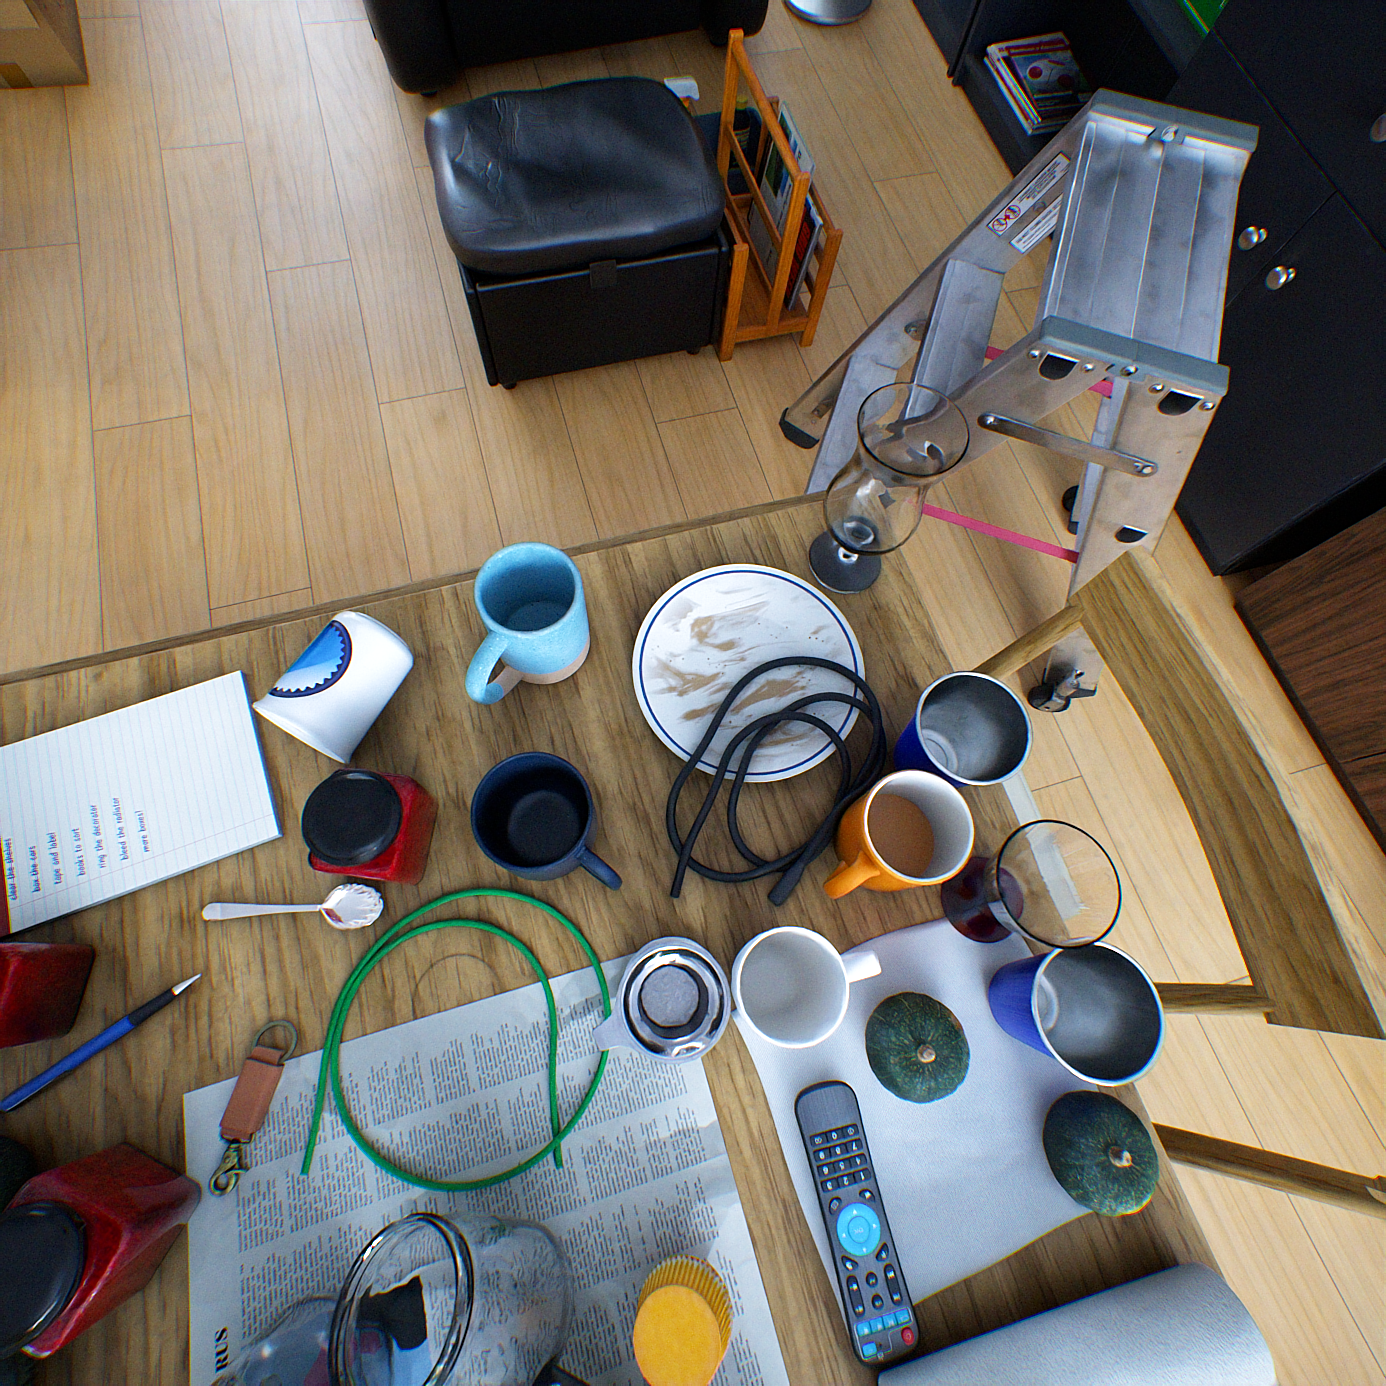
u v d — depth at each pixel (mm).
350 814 502
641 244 1376
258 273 1734
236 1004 546
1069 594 1188
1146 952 1335
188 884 572
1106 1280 524
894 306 1276
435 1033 547
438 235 1811
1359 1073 1290
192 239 1754
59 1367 475
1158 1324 475
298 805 597
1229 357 1409
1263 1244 1194
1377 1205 602
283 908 563
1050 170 1008
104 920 559
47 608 1421
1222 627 1575
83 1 1990
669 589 662
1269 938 632
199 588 1455
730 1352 495
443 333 1709
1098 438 1360
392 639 586
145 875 564
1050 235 1937
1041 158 1002
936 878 516
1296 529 1439
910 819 596
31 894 555
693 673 653
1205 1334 471
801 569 701
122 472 1532
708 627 668
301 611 683
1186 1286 492
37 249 1711
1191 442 857
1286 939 616
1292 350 1300
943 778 541
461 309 1736
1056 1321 485
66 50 1831
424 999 555
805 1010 540
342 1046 540
